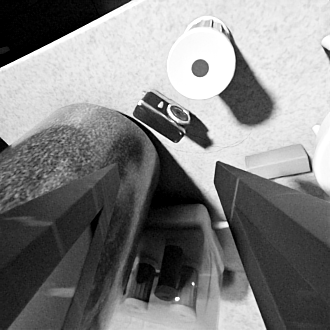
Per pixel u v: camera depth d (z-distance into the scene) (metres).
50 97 0.207
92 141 0.153
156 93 0.172
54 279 0.051
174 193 0.265
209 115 0.183
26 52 1.037
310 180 0.206
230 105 0.173
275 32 0.135
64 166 0.130
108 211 0.069
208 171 0.227
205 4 0.133
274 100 0.163
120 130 0.175
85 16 0.873
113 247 0.128
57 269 0.052
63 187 0.056
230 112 0.177
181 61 0.101
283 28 0.133
